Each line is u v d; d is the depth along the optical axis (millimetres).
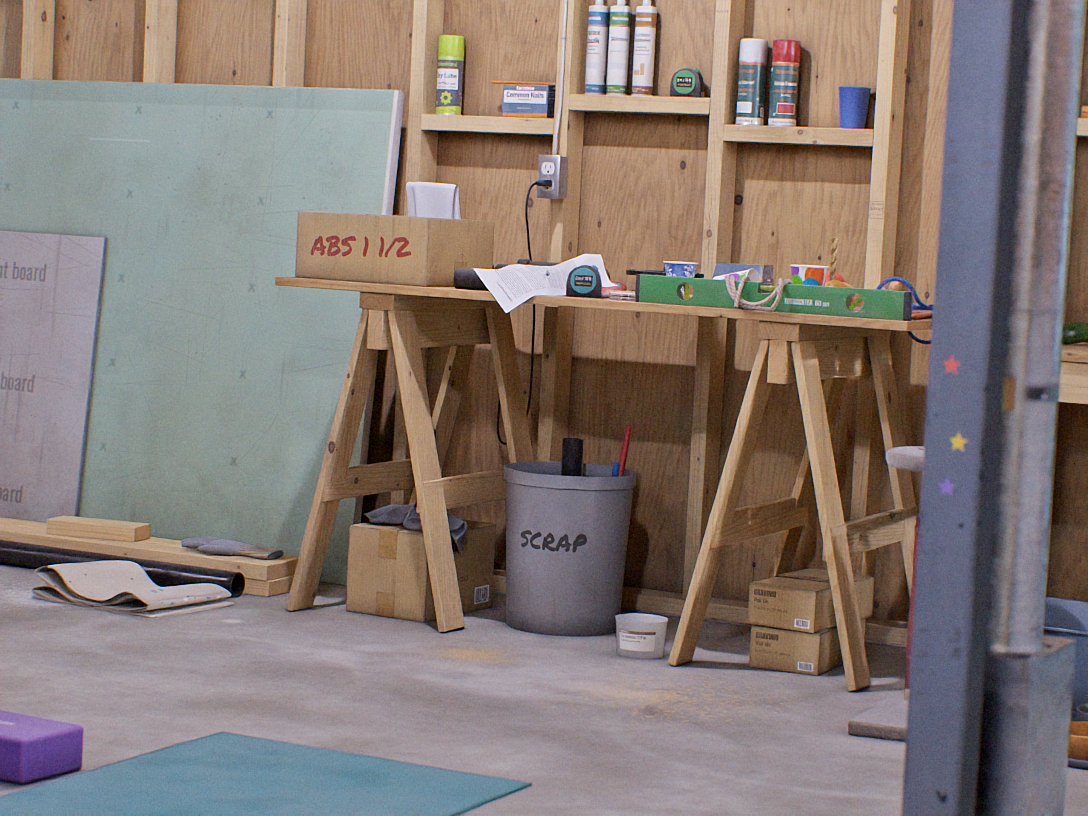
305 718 4515
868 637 5648
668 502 5961
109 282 6447
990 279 2976
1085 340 5148
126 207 6437
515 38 6090
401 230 5469
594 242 6018
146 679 4795
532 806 3945
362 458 6083
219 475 6256
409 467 5920
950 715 3024
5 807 3751
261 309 6229
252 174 6266
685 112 5793
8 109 6633
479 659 5184
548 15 6045
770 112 5723
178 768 4059
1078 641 4932
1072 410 5497
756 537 5860
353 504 6073
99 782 3937
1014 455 3103
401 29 6236
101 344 6446
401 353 5484
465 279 5412
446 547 5524
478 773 4153
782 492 5824
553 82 6048
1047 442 3121
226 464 6248
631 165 5962
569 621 5510
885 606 5721
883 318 4966
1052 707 3192
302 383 6161
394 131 6089
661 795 4064
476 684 4915
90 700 4575
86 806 3782
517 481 5521
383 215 5816
